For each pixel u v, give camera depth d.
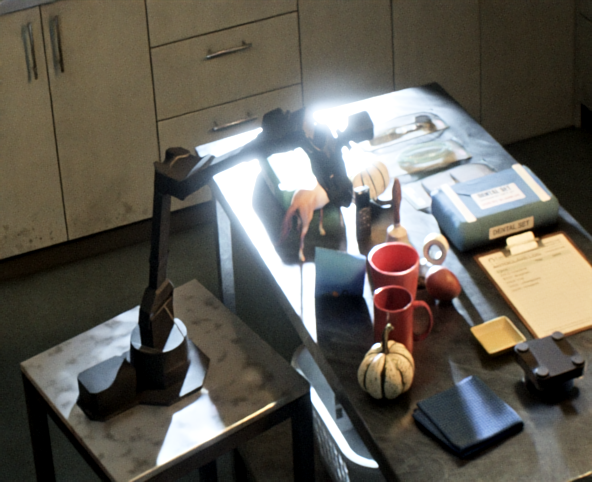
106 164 4.928
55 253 5.064
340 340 2.814
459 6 5.019
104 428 2.903
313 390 3.501
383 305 2.763
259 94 4.968
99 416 2.922
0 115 4.777
